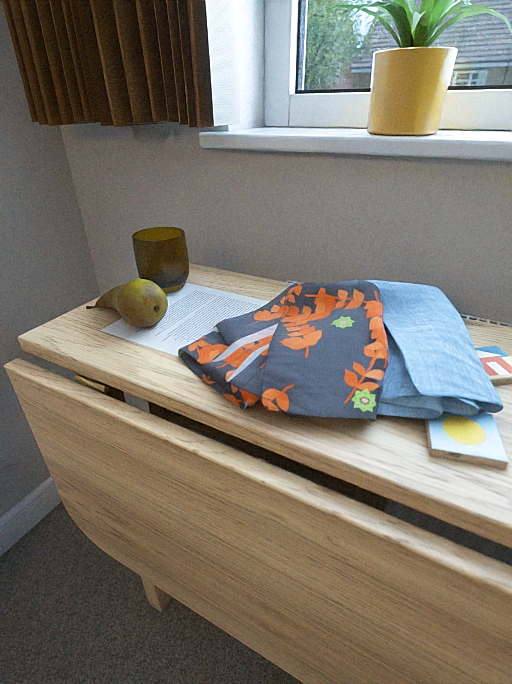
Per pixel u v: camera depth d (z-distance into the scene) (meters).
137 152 0.815
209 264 0.862
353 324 0.413
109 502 0.535
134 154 0.821
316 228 0.703
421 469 0.312
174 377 0.421
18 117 0.806
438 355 0.369
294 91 0.755
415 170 0.585
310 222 0.703
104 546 0.636
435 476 0.306
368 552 0.313
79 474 0.541
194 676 0.797
